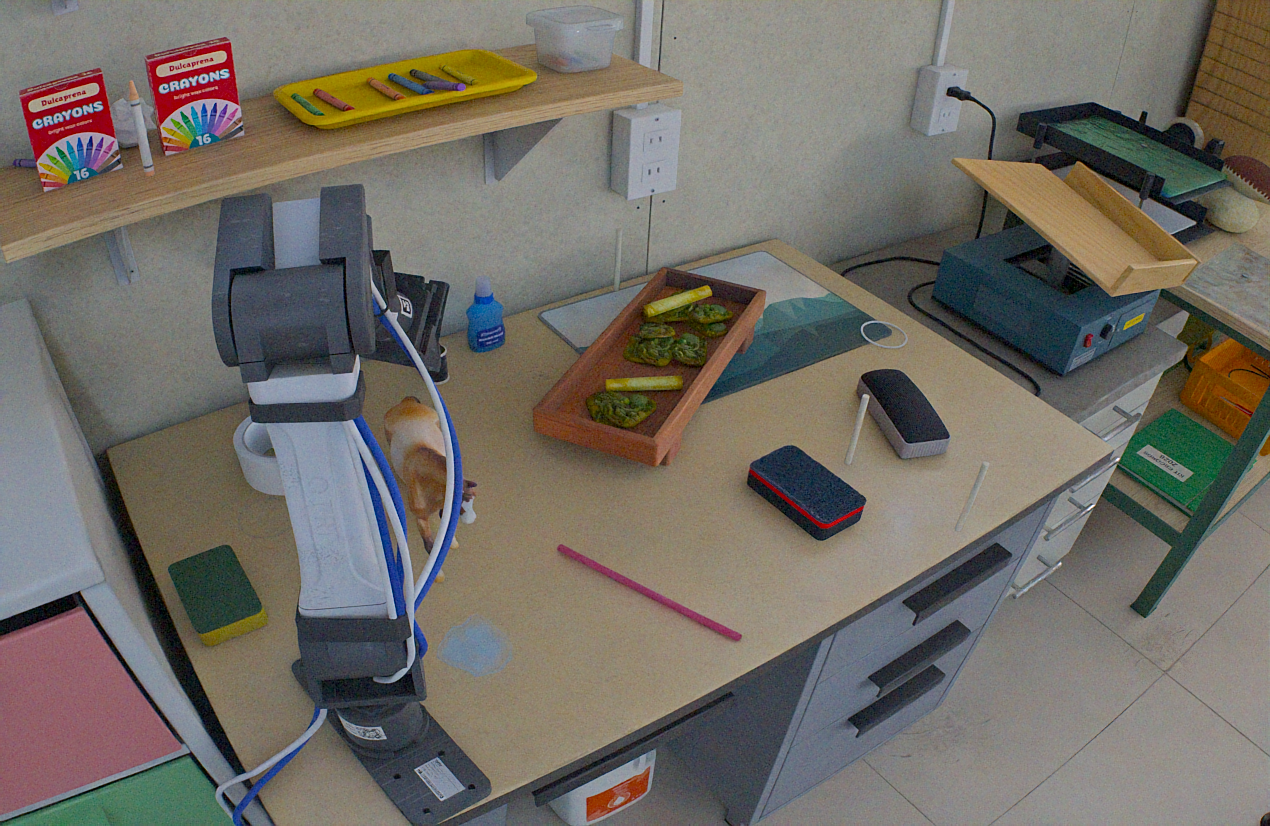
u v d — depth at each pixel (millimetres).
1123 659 1637
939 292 1390
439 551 665
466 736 715
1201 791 1382
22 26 657
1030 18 1433
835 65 1259
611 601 838
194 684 912
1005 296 1287
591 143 1118
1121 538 1904
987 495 964
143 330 924
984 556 1046
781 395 1089
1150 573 1819
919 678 1227
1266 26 1631
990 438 1041
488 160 1048
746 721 1139
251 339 528
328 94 808
